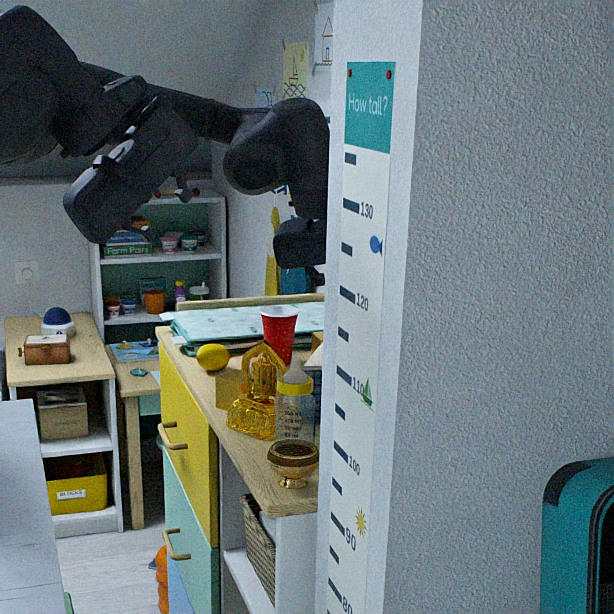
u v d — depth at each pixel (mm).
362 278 996
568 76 862
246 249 3037
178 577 2118
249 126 1468
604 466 974
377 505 1021
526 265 924
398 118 871
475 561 1047
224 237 3241
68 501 2916
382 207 925
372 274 968
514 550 1056
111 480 3021
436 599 1052
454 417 967
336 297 1085
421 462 977
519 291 932
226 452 1608
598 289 957
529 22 832
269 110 1512
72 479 2888
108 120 1115
